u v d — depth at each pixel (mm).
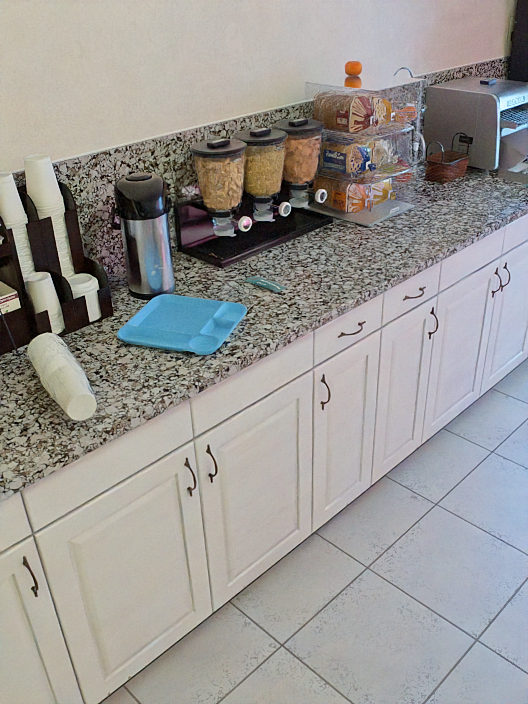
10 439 1345
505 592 2083
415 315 2144
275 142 2005
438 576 2148
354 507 2429
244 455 1755
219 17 1981
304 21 2224
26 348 1657
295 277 1959
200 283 1945
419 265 2014
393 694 1808
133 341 1630
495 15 3029
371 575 2163
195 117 2049
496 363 2778
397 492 2488
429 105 2799
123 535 1533
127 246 1804
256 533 1926
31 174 1640
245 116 2178
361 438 2185
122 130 1886
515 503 2415
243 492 1810
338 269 1998
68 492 1370
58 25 1652
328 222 2308
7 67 1601
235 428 1688
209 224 2180
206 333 1678
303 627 2004
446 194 2563
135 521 1545
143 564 1619
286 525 2029
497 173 2781
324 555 2241
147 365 1570
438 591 2097
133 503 1525
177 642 1969
